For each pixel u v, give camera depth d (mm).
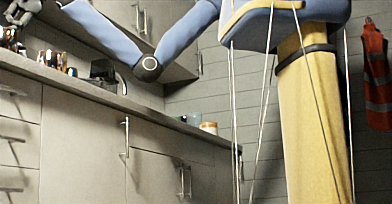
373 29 2955
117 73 2611
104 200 1712
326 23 1817
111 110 1840
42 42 2377
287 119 1799
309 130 1648
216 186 2804
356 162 2950
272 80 3285
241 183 3227
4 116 1326
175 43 1873
